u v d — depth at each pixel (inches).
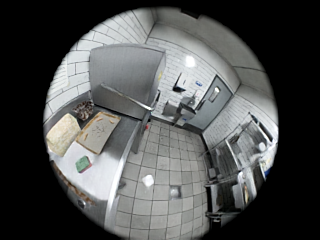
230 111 51.79
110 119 16.67
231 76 33.75
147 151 50.57
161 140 64.19
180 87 55.47
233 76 32.59
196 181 41.64
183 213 18.91
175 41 26.31
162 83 54.92
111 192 5.80
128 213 13.37
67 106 6.49
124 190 24.01
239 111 39.18
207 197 29.16
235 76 31.35
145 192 27.71
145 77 12.95
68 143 5.20
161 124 82.18
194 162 57.08
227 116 55.74
